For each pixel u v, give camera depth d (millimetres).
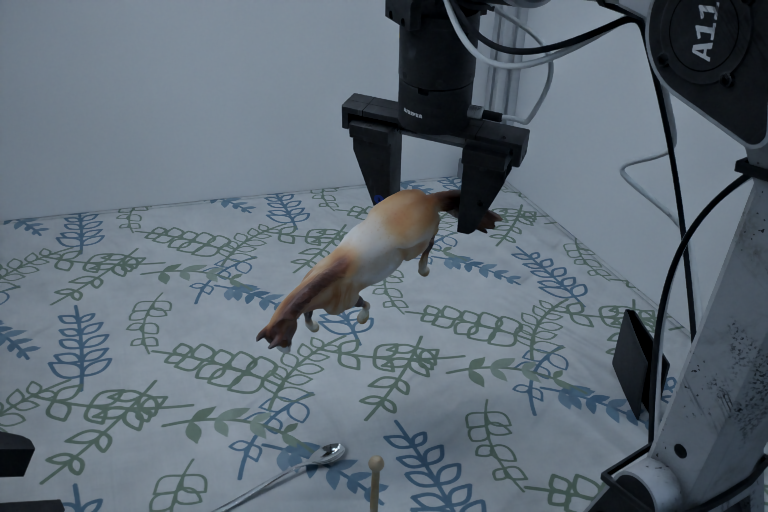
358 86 1186
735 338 335
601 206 1064
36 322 868
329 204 1198
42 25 986
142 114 1089
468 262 1051
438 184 1293
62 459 678
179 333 865
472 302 958
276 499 652
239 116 1142
